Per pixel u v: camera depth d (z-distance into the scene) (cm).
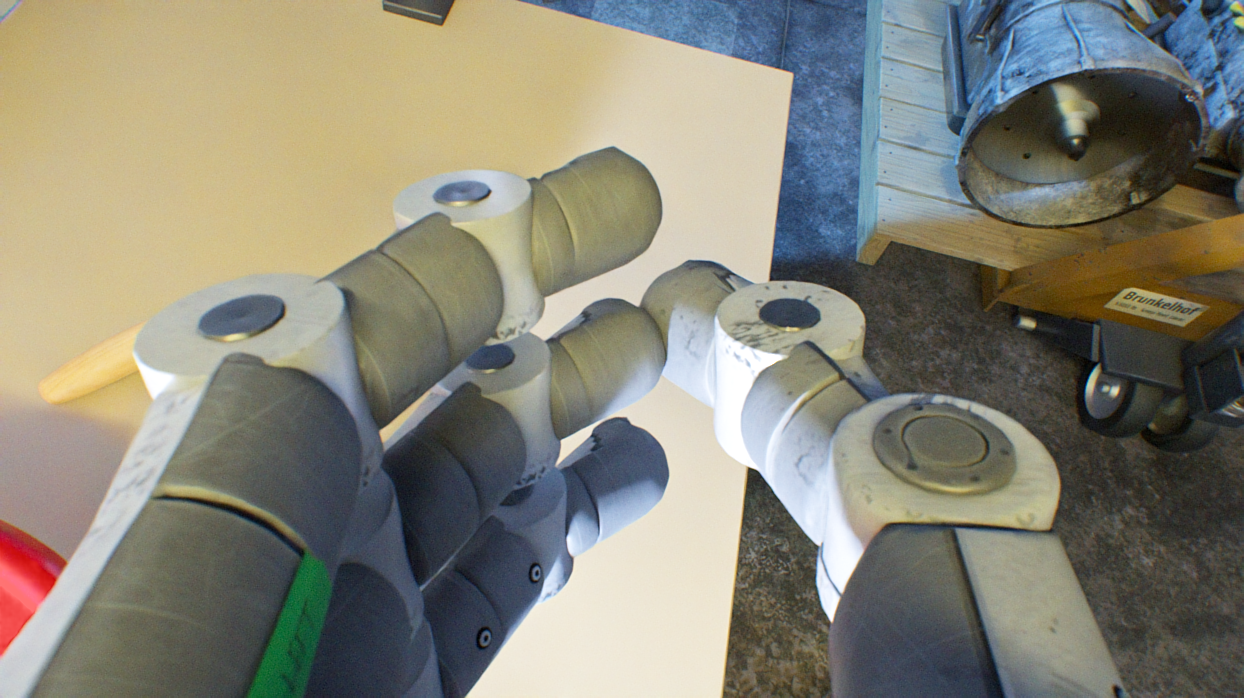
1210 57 181.0
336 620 9.9
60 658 5.8
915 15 205.7
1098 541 149.9
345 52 78.8
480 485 12.9
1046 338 161.9
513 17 85.2
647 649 54.9
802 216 179.7
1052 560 9.9
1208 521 155.7
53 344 59.4
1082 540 149.5
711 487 61.6
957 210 172.7
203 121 71.9
